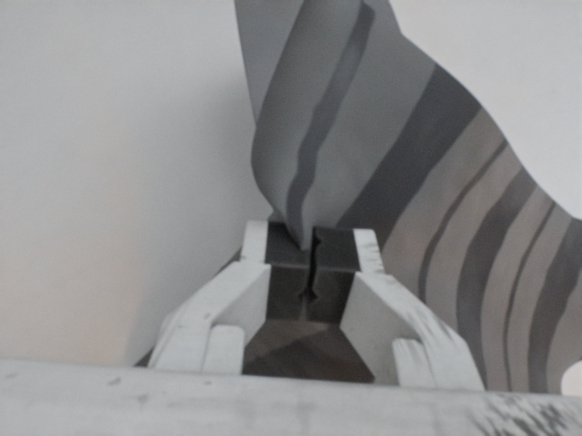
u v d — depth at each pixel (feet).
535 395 0.177
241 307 0.246
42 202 0.878
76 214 0.869
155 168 0.880
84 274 0.843
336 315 0.295
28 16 0.973
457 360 0.212
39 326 0.827
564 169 0.835
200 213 0.856
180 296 0.824
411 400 0.166
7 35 0.966
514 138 0.853
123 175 0.881
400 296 0.250
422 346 0.217
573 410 0.169
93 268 0.845
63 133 0.908
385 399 0.165
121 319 0.821
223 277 0.247
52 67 0.942
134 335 0.814
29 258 0.856
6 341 0.824
